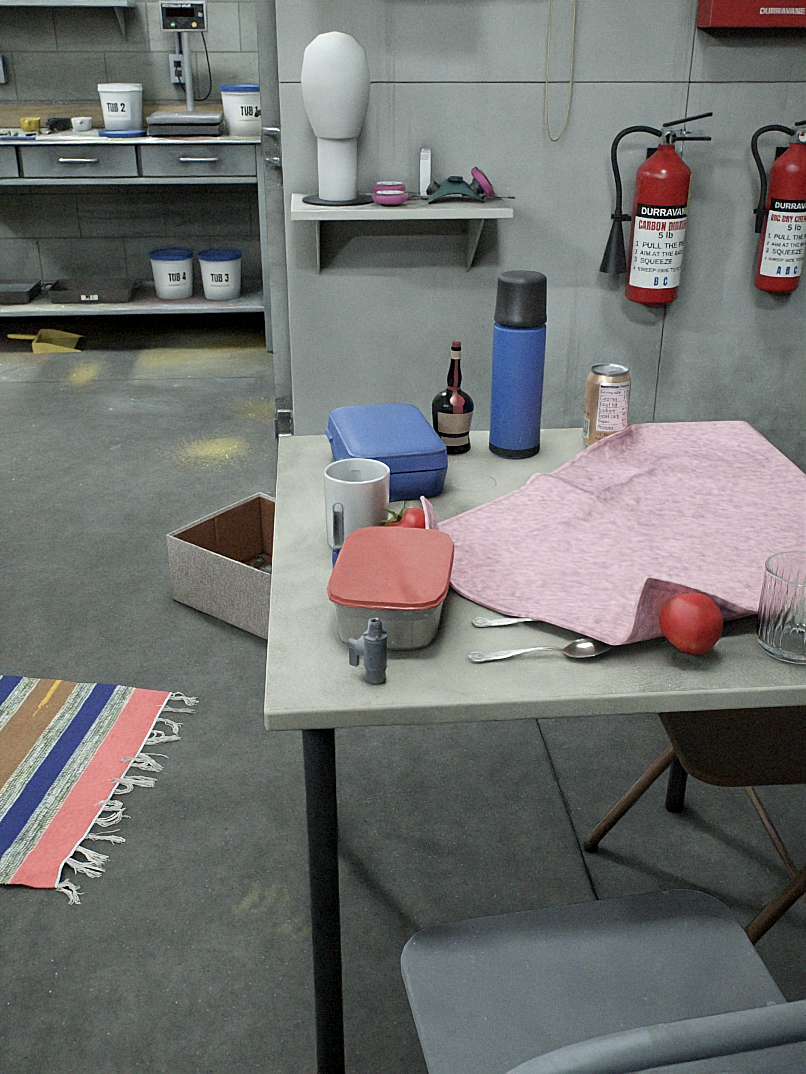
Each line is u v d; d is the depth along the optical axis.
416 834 1.930
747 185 2.710
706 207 2.725
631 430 1.625
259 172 4.448
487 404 2.899
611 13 2.514
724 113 2.631
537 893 1.799
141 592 2.755
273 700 1.014
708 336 2.871
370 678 1.037
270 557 2.937
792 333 2.888
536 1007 1.041
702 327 2.859
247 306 4.736
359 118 2.387
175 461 3.586
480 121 2.591
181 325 5.223
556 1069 0.622
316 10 2.458
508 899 1.787
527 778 2.075
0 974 1.643
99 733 2.197
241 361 4.662
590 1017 1.031
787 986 1.626
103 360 4.671
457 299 2.770
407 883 1.820
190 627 2.594
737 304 2.840
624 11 2.514
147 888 1.808
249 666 2.437
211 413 4.033
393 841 1.914
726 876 1.837
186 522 3.145
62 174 4.390
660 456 1.578
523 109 2.587
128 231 5.124
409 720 1.016
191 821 1.961
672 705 1.035
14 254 5.123
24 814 1.971
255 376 4.462
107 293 4.761
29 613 2.655
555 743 2.177
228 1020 1.568
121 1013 1.579
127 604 2.697
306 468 1.548
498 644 1.108
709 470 1.532
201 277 5.245
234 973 1.646
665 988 1.062
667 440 1.643
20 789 2.035
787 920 1.746
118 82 4.846
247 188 5.087
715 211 2.731
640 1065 0.615
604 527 1.356
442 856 1.879
